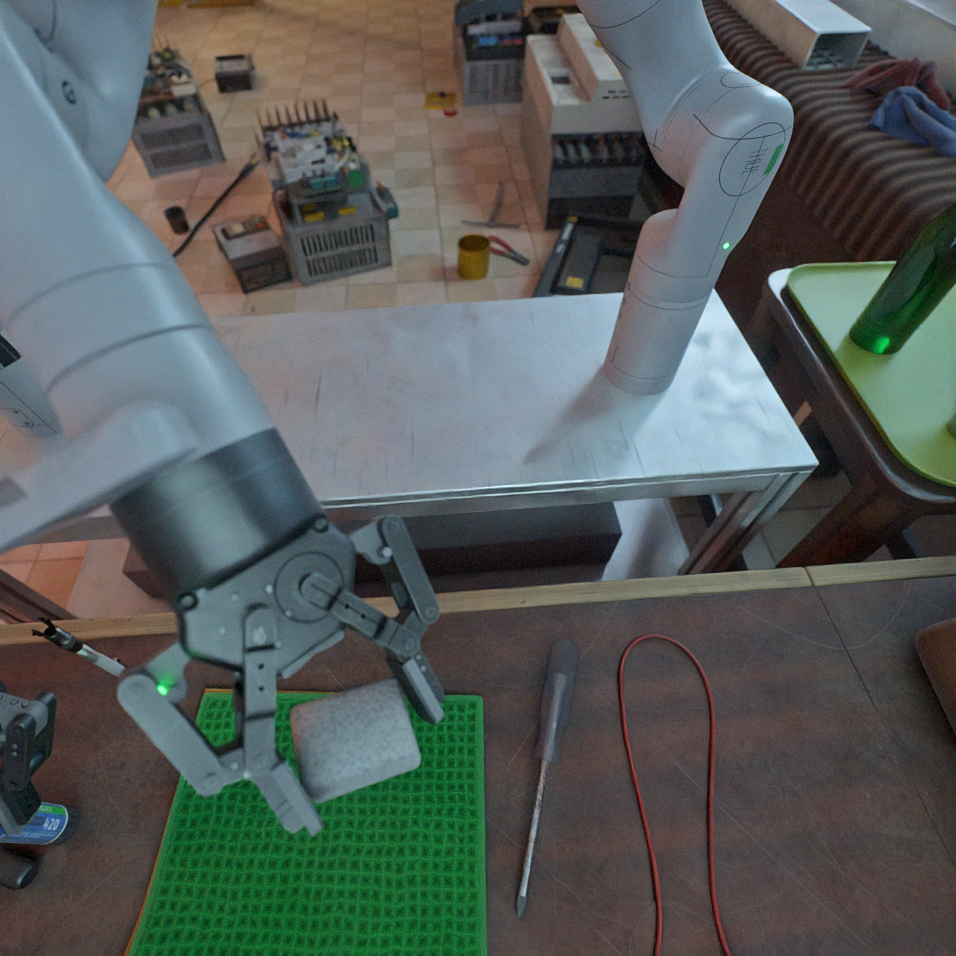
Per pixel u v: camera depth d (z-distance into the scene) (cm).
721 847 40.1
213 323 79.3
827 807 41.5
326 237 160.2
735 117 43.8
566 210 180.7
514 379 71.5
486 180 207.4
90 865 40.1
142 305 20.4
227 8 346.0
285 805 23.3
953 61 108.7
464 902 38.0
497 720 45.5
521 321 78.6
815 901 38.2
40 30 22.8
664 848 40.2
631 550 96.1
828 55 123.1
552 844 40.4
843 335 73.2
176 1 349.4
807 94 111.2
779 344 84.0
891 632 49.5
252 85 268.0
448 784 42.3
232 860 39.6
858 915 37.7
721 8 145.5
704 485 64.9
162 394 20.1
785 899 38.3
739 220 51.5
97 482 16.1
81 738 45.2
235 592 23.0
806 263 115.4
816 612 50.7
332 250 164.0
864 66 119.0
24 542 19.1
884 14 124.3
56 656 49.3
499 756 43.9
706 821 41.1
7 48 18.0
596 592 52.1
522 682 47.3
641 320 61.4
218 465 20.8
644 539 97.3
